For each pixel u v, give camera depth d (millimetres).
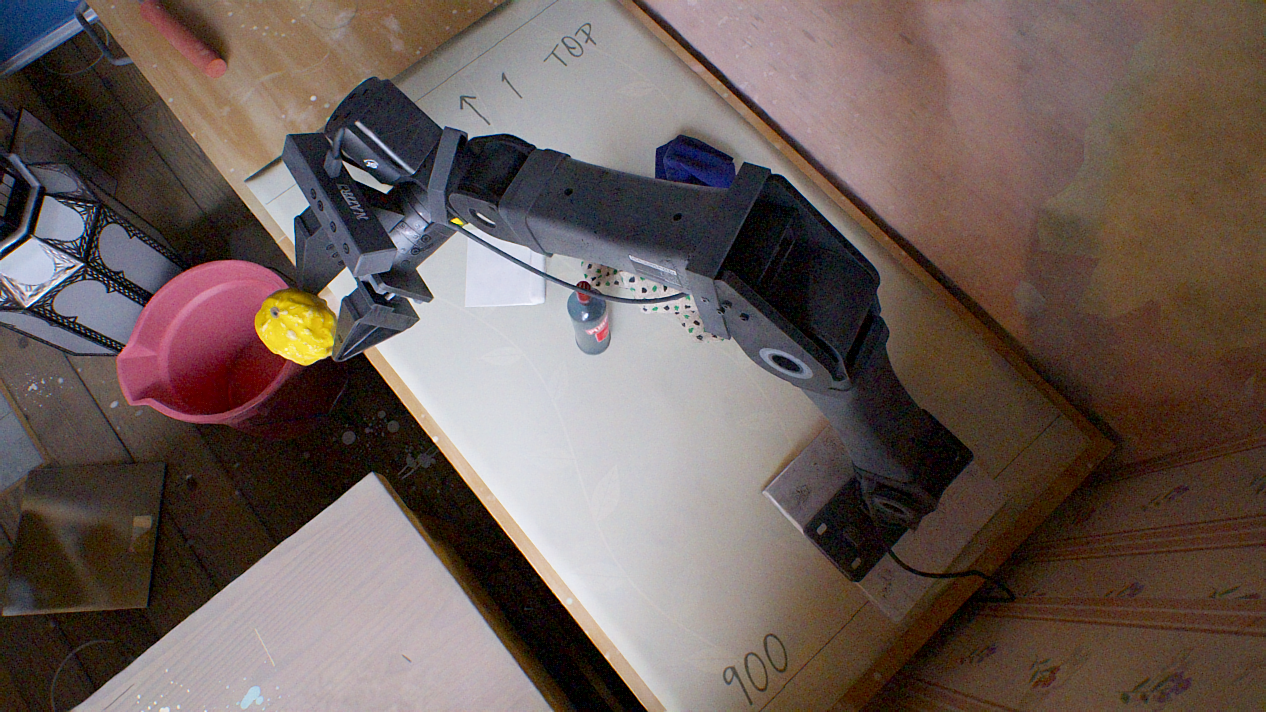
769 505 800
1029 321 819
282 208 920
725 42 930
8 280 1314
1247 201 536
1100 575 663
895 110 767
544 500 805
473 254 894
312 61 986
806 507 781
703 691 745
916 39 682
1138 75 539
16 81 1953
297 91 972
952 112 706
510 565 1394
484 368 852
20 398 1688
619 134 943
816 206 907
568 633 1377
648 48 982
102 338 1525
